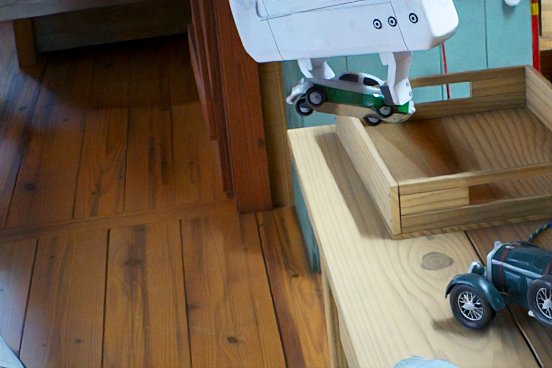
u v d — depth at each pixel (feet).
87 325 9.282
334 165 5.070
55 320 9.373
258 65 10.564
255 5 3.434
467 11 9.053
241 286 9.748
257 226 10.811
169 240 10.575
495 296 3.743
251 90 10.574
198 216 10.994
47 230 10.898
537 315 3.673
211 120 11.152
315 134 5.401
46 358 8.853
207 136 12.801
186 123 13.199
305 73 3.480
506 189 4.714
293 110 9.878
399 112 3.510
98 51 15.953
